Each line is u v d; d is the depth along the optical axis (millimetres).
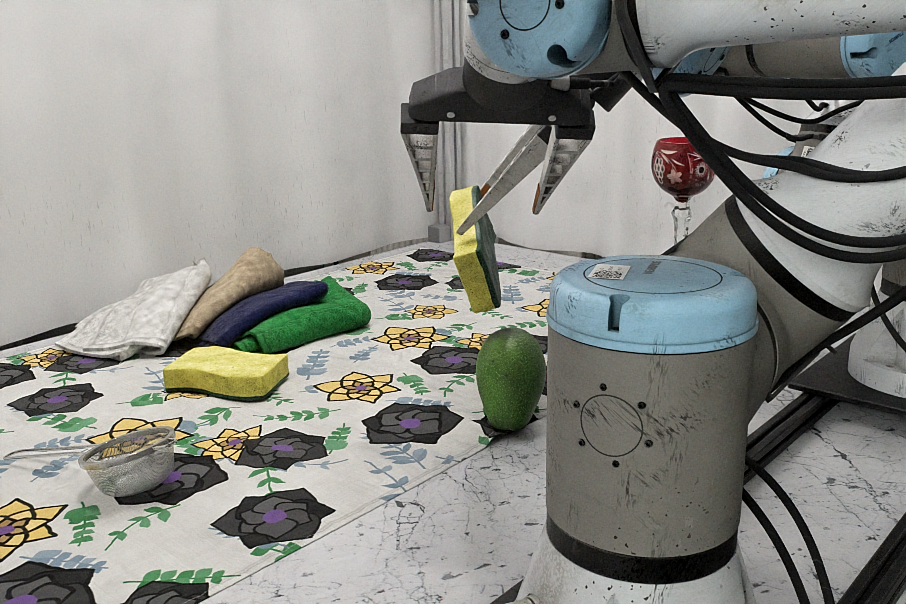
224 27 1171
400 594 553
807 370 836
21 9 992
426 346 997
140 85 1094
